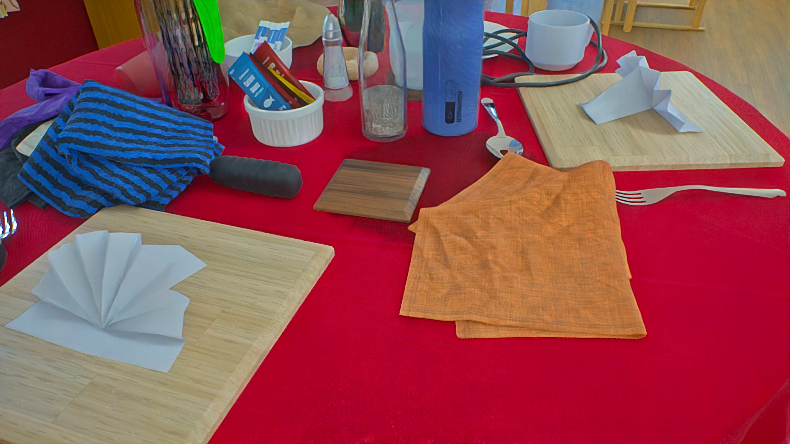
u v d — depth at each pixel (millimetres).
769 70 2775
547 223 553
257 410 406
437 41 652
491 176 635
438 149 693
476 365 433
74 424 386
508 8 3376
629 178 633
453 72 667
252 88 699
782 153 666
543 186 577
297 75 882
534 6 1255
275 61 717
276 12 1071
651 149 657
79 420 389
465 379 423
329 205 595
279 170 604
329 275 518
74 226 586
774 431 455
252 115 690
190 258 511
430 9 642
